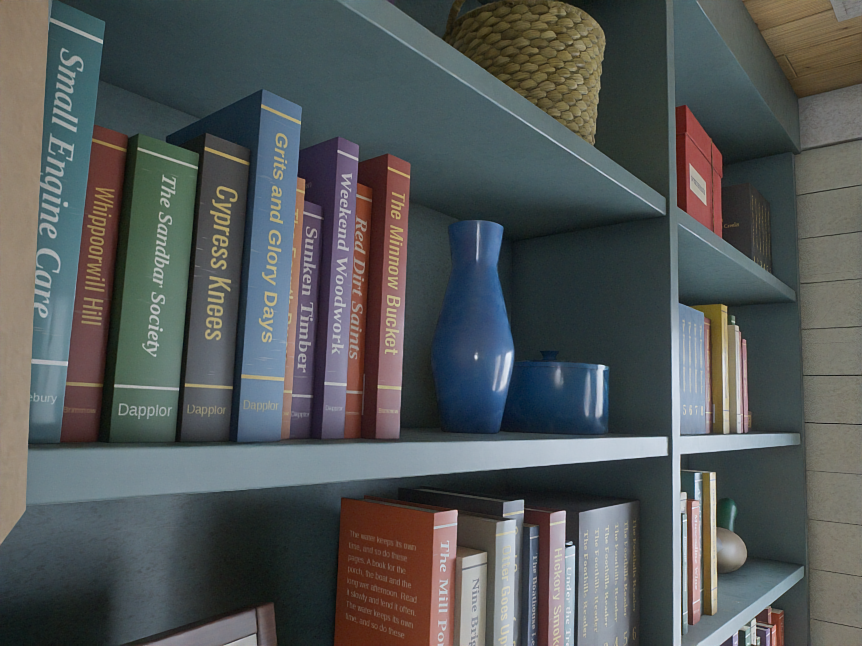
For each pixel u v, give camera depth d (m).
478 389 0.772
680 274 1.395
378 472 0.499
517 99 0.683
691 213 1.116
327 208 0.542
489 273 0.809
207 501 0.694
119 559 0.621
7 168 0.089
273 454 0.427
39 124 0.095
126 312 0.391
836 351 1.640
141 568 0.636
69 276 0.365
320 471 0.456
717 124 1.573
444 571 0.620
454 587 0.630
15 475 0.089
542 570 0.736
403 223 0.587
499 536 0.665
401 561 0.633
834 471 1.611
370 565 0.658
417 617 0.612
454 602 0.629
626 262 1.028
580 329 1.066
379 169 0.582
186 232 0.424
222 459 0.399
